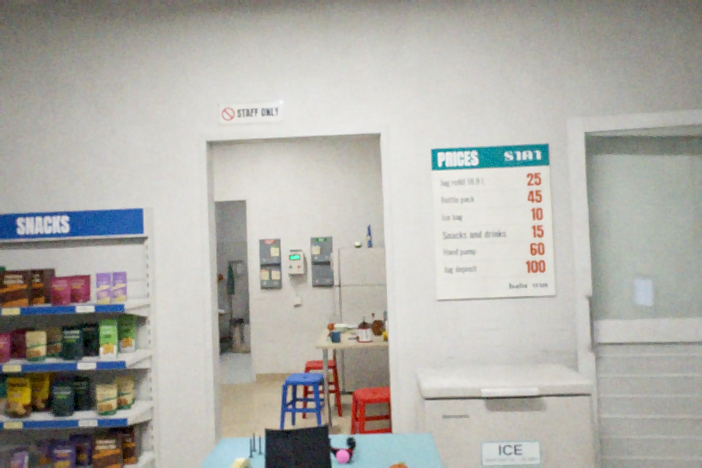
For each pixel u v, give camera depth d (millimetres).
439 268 2825
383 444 1427
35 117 2943
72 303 2670
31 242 2871
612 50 2832
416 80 2868
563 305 2808
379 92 2874
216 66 2912
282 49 2900
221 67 2910
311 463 695
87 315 2849
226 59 2910
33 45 2954
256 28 2908
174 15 2928
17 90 2951
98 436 2550
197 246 2890
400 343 2836
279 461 687
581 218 2671
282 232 5994
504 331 2817
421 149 2858
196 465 2861
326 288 5959
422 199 2851
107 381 2836
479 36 2861
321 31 2894
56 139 2935
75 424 2519
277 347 5963
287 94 2893
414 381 2828
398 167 2860
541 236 2809
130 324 2756
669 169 2805
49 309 2537
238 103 2898
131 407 2693
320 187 5990
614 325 2638
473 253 2821
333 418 4567
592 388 2303
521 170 2822
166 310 2888
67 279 2604
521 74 2848
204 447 2861
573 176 2680
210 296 2877
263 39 2905
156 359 2867
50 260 2864
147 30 2931
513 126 2842
